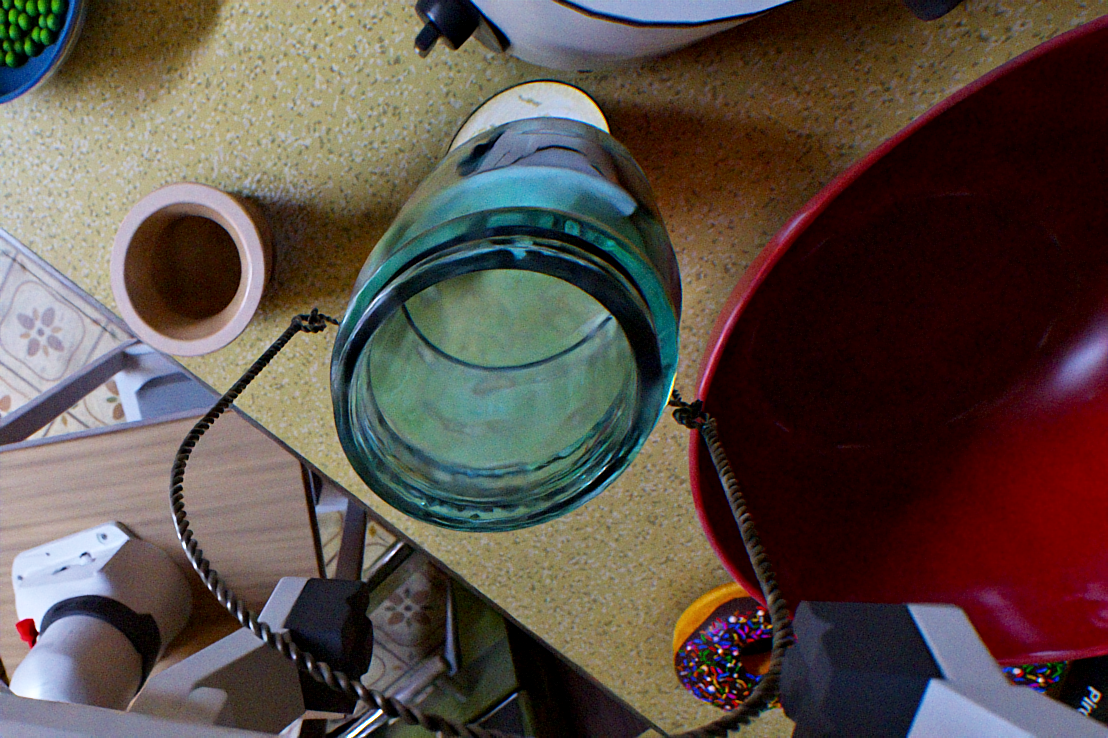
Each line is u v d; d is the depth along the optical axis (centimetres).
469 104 43.7
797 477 46.4
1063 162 36.6
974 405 43.5
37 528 84.5
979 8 36.3
